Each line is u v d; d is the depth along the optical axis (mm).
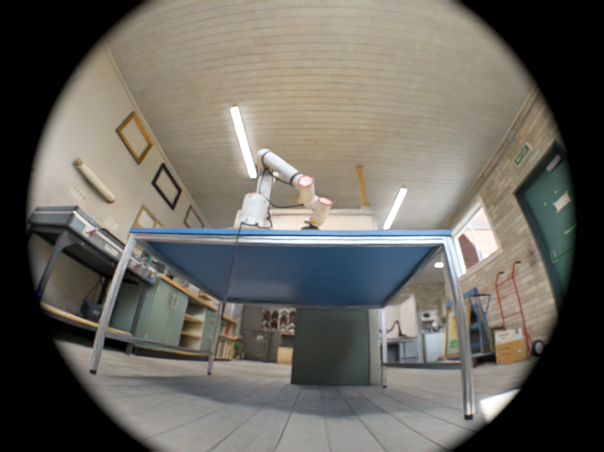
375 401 1049
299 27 1734
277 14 1629
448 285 3975
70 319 1083
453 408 681
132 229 1042
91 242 1304
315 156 3141
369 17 1592
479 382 1122
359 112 2500
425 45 1724
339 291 1603
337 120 2625
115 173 2248
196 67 2067
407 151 2915
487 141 2543
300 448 440
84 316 1458
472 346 2423
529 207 2170
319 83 2235
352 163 3202
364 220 2496
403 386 1532
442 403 802
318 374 1859
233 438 460
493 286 2675
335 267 1219
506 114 2136
